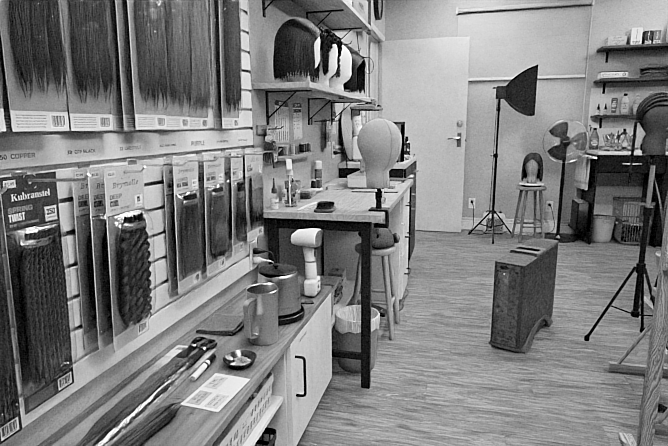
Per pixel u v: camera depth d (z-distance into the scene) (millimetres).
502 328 2538
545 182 5211
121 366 1303
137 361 1369
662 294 1518
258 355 1442
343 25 3051
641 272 2510
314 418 1979
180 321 1576
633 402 2069
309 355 1787
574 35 4862
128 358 1330
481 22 5056
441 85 5085
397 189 2809
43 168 1019
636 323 2882
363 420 1962
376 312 2391
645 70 4781
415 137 5263
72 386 1111
